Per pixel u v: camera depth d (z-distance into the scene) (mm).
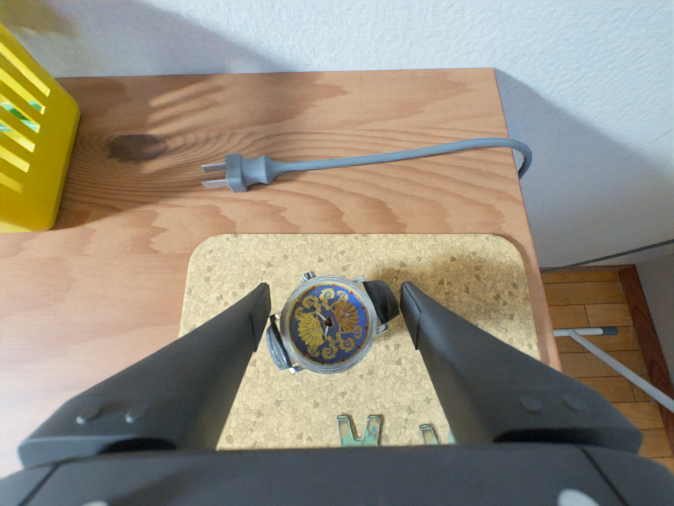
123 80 238
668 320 883
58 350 182
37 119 189
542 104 291
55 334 185
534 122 315
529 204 509
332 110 232
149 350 183
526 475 52
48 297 191
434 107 233
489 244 199
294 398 172
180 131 225
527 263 200
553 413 70
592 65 251
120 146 221
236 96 234
